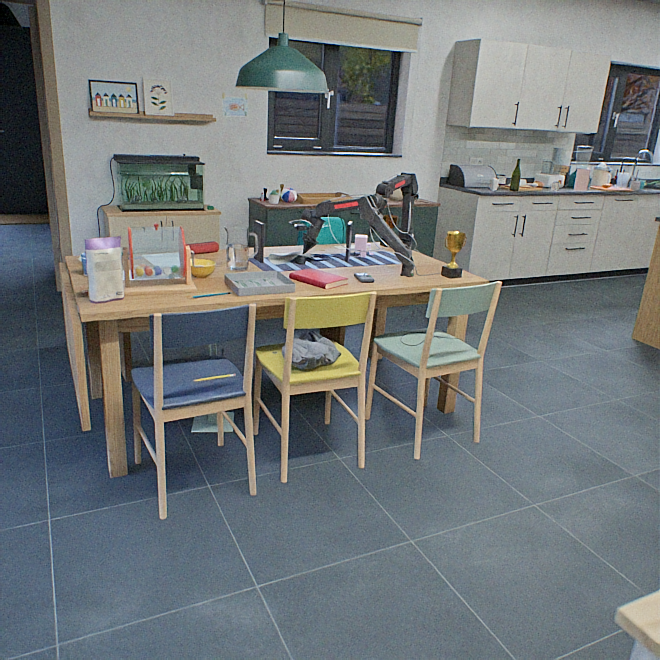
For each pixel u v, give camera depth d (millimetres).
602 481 2707
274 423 2625
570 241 5905
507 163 6001
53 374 3444
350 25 4852
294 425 3037
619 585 2095
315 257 3248
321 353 2599
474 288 2630
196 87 4526
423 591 2018
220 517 2325
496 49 5122
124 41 4223
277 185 5054
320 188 5231
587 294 5732
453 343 2974
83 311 2236
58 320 4283
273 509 2389
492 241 5480
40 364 3563
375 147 5525
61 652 1721
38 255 6001
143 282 2583
